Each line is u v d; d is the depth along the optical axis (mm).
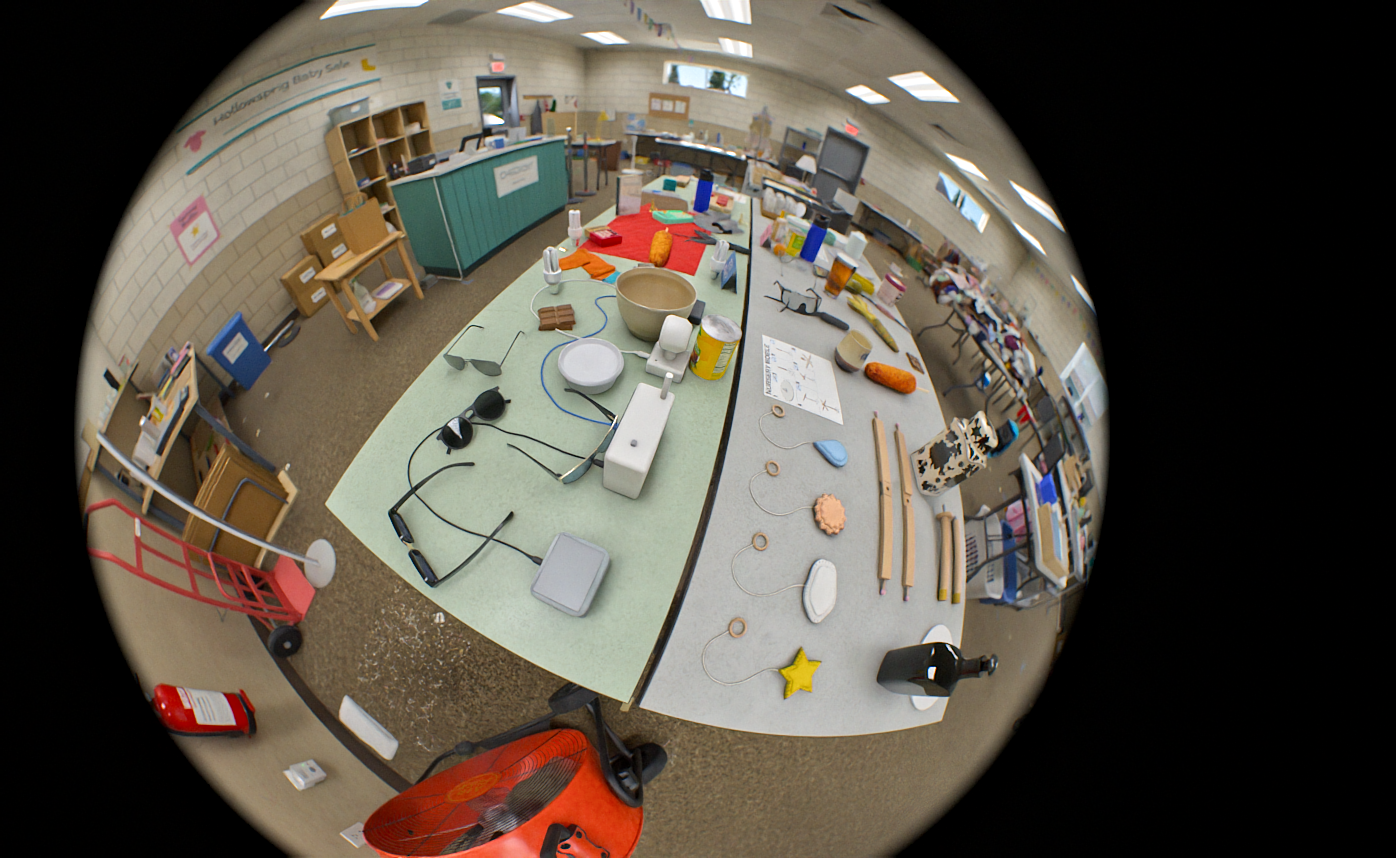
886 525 370
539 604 354
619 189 913
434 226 1754
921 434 483
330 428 1385
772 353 596
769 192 1177
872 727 191
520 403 522
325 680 702
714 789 549
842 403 526
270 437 1355
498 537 401
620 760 632
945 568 293
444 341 1713
